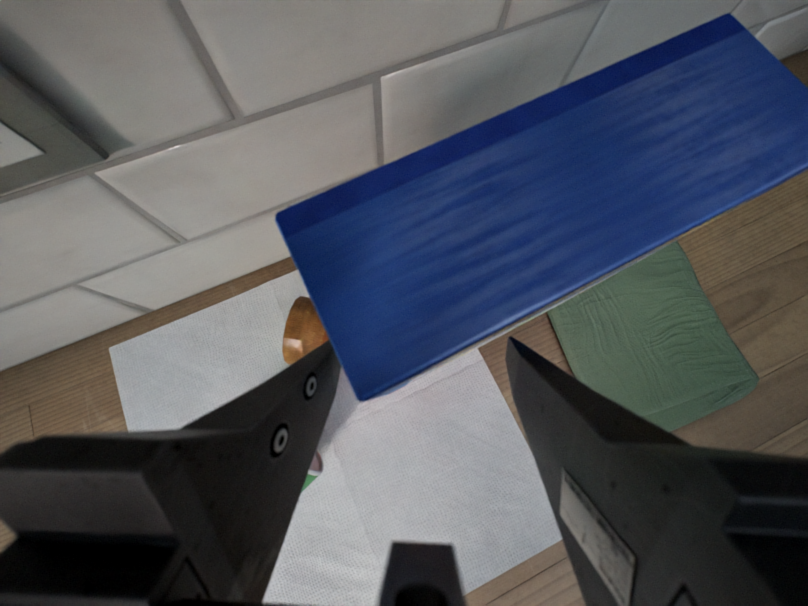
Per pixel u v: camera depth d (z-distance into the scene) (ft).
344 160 0.752
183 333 0.969
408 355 0.273
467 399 0.934
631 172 0.319
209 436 0.199
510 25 0.614
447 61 0.626
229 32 0.438
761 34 1.041
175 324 0.976
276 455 0.272
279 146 0.639
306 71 0.528
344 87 0.589
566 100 0.340
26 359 0.922
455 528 0.849
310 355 0.356
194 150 0.570
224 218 0.750
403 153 0.811
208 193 0.666
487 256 0.297
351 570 0.821
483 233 0.302
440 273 0.292
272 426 0.264
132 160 0.545
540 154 0.324
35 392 0.921
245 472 0.235
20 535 0.186
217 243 0.819
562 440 0.277
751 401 0.950
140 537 0.180
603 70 0.350
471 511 0.860
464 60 0.640
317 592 0.807
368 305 0.284
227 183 0.665
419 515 0.855
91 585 0.165
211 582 0.207
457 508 0.861
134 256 0.737
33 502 0.170
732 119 0.333
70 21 0.369
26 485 0.164
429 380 0.946
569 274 0.293
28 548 0.181
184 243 0.778
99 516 0.173
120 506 0.167
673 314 0.991
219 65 0.470
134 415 0.907
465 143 0.327
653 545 0.188
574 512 0.264
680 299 0.992
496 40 0.635
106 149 0.506
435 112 0.732
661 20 0.781
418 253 0.297
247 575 0.247
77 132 0.443
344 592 0.808
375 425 0.911
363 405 0.925
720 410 0.942
